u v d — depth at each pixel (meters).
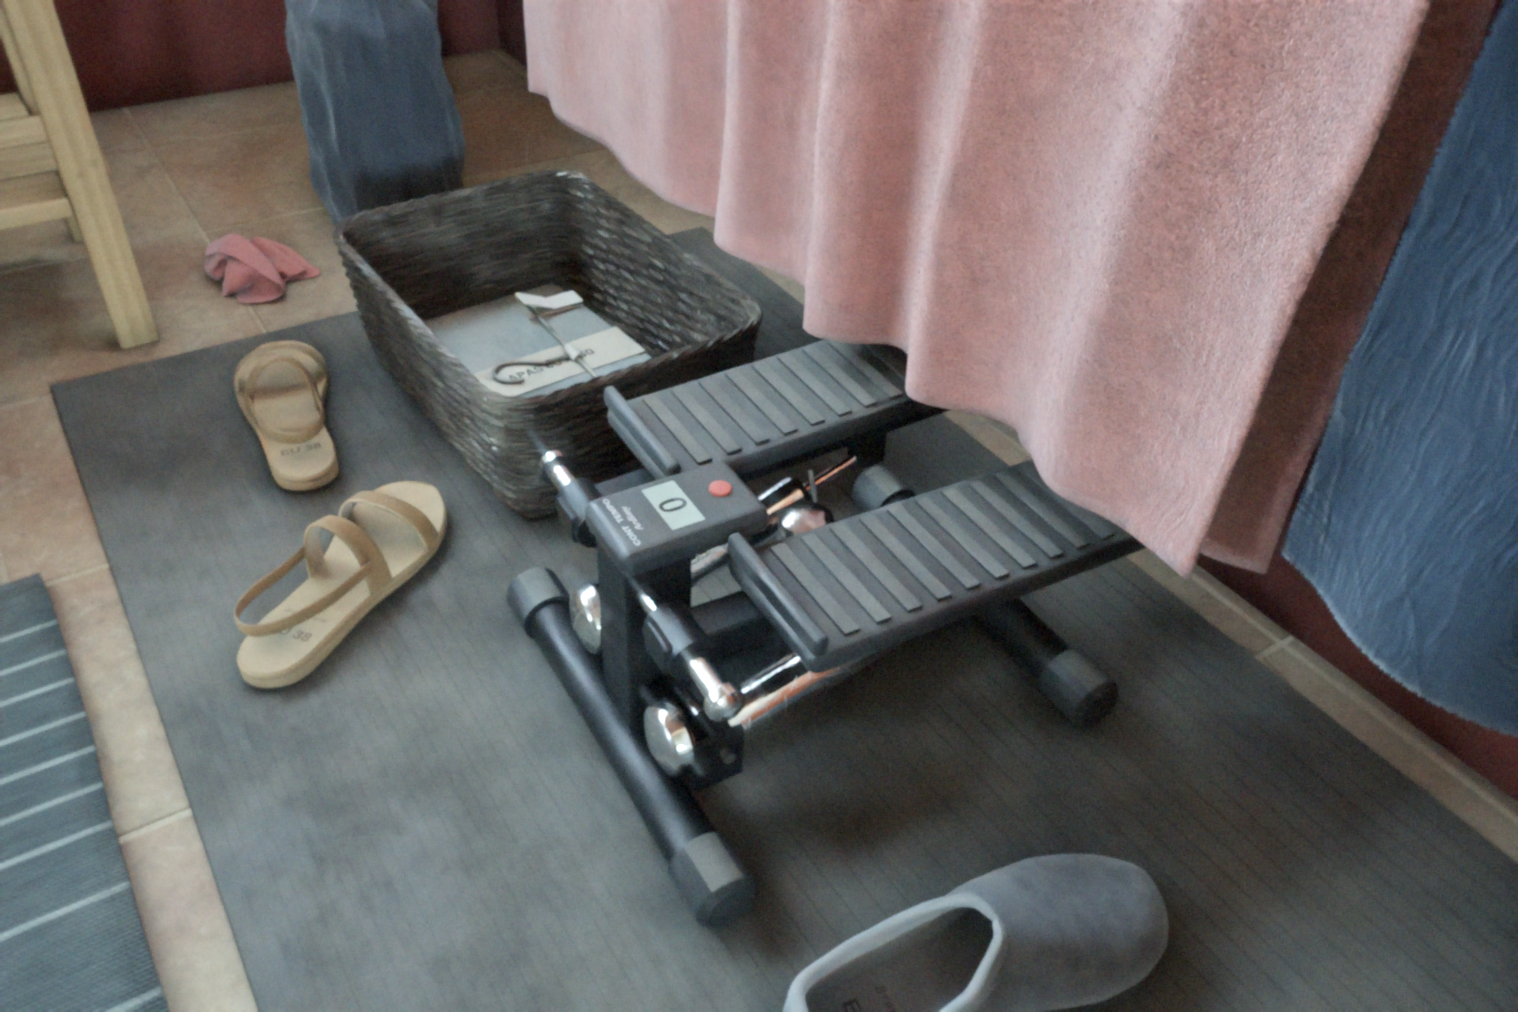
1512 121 0.502
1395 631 0.607
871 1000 0.747
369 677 0.954
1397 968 0.795
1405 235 0.552
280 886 0.806
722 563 0.934
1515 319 0.519
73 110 1.160
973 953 0.777
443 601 1.025
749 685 0.835
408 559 1.045
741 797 0.879
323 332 1.353
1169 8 0.596
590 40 1.171
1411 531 0.588
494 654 0.979
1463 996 0.781
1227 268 0.627
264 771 0.879
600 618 0.888
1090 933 0.741
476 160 1.747
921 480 1.187
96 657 0.966
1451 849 0.871
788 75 0.920
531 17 1.281
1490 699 0.587
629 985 0.763
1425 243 0.546
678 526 0.774
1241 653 1.018
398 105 1.400
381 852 0.830
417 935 0.783
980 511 0.837
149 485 1.129
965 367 0.830
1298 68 0.561
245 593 0.935
